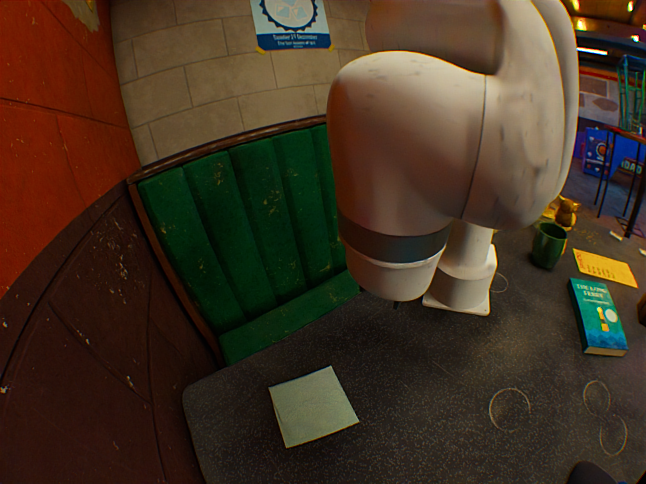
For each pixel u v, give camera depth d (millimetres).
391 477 163
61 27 153
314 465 193
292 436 229
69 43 198
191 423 247
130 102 688
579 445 79
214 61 805
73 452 59
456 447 171
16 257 95
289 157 711
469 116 68
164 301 522
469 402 216
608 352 144
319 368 323
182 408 291
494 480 112
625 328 150
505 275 389
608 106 2200
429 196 95
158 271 585
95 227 284
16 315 76
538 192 63
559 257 371
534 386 190
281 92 1017
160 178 531
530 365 219
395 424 223
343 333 374
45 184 161
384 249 124
